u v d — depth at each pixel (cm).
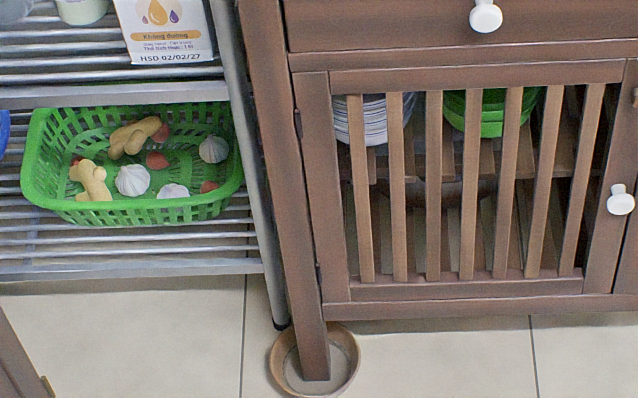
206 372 169.8
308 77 117.3
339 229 137.9
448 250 154.4
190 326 174.3
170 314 175.7
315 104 120.5
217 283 178.2
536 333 169.9
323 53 114.5
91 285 179.5
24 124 193.6
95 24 176.6
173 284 178.6
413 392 165.9
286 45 115.2
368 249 141.9
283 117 121.5
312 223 137.1
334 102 127.8
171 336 173.5
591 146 126.4
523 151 135.0
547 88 119.1
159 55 133.2
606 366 166.2
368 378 167.6
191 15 128.3
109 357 172.2
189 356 171.5
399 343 170.4
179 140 172.4
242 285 177.7
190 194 166.7
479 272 147.8
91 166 164.4
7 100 133.7
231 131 170.9
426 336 170.8
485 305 151.0
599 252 141.6
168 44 131.8
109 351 172.8
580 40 113.1
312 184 131.1
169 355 171.8
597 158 133.8
